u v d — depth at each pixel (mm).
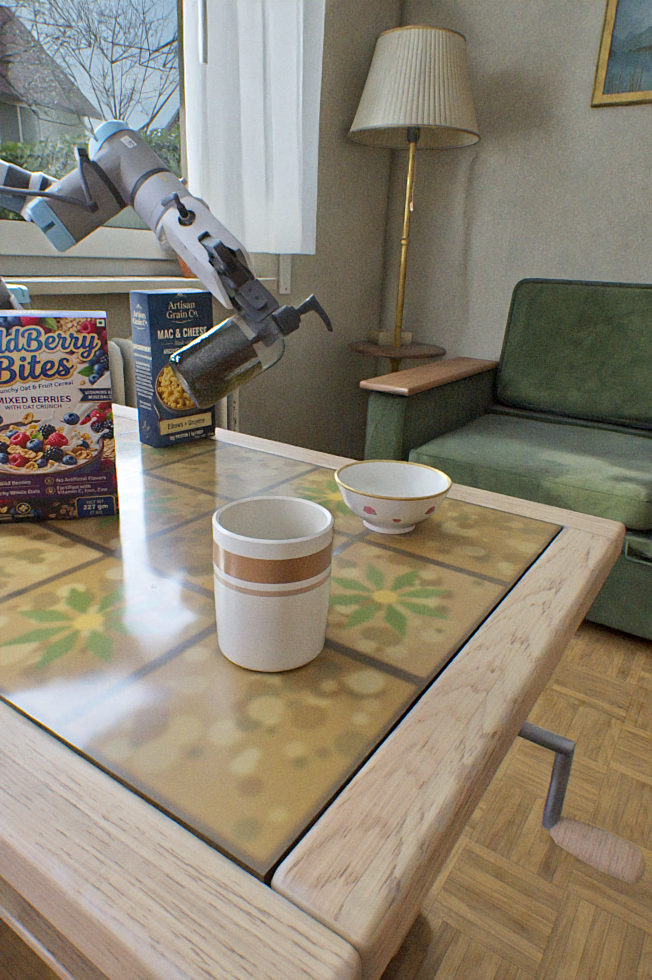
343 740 367
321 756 354
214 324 1882
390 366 2720
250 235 1638
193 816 313
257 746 360
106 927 264
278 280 2079
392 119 1932
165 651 441
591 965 896
